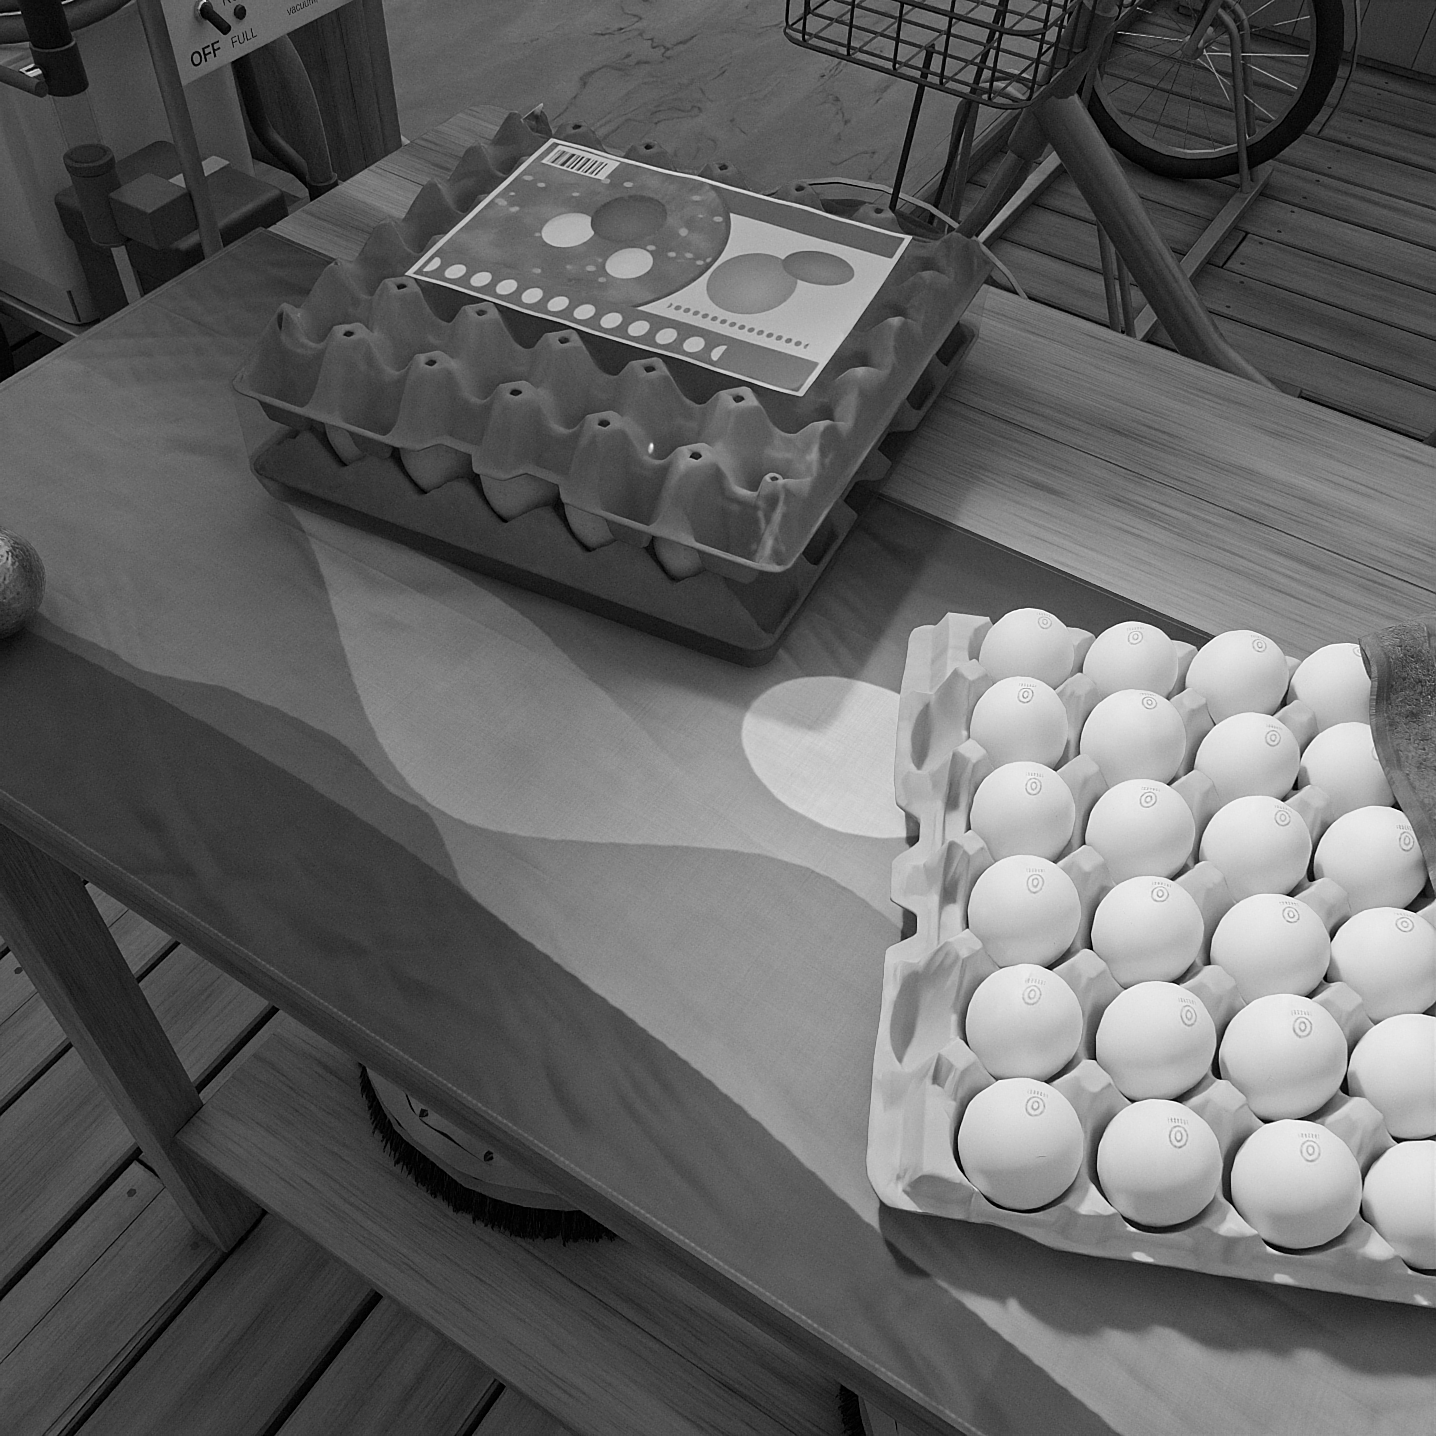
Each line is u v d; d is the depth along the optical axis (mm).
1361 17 2997
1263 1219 480
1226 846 567
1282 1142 480
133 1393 1258
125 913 1577
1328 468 798
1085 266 2512
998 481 780
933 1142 493
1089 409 825
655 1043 551
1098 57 2620
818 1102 538
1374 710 588
